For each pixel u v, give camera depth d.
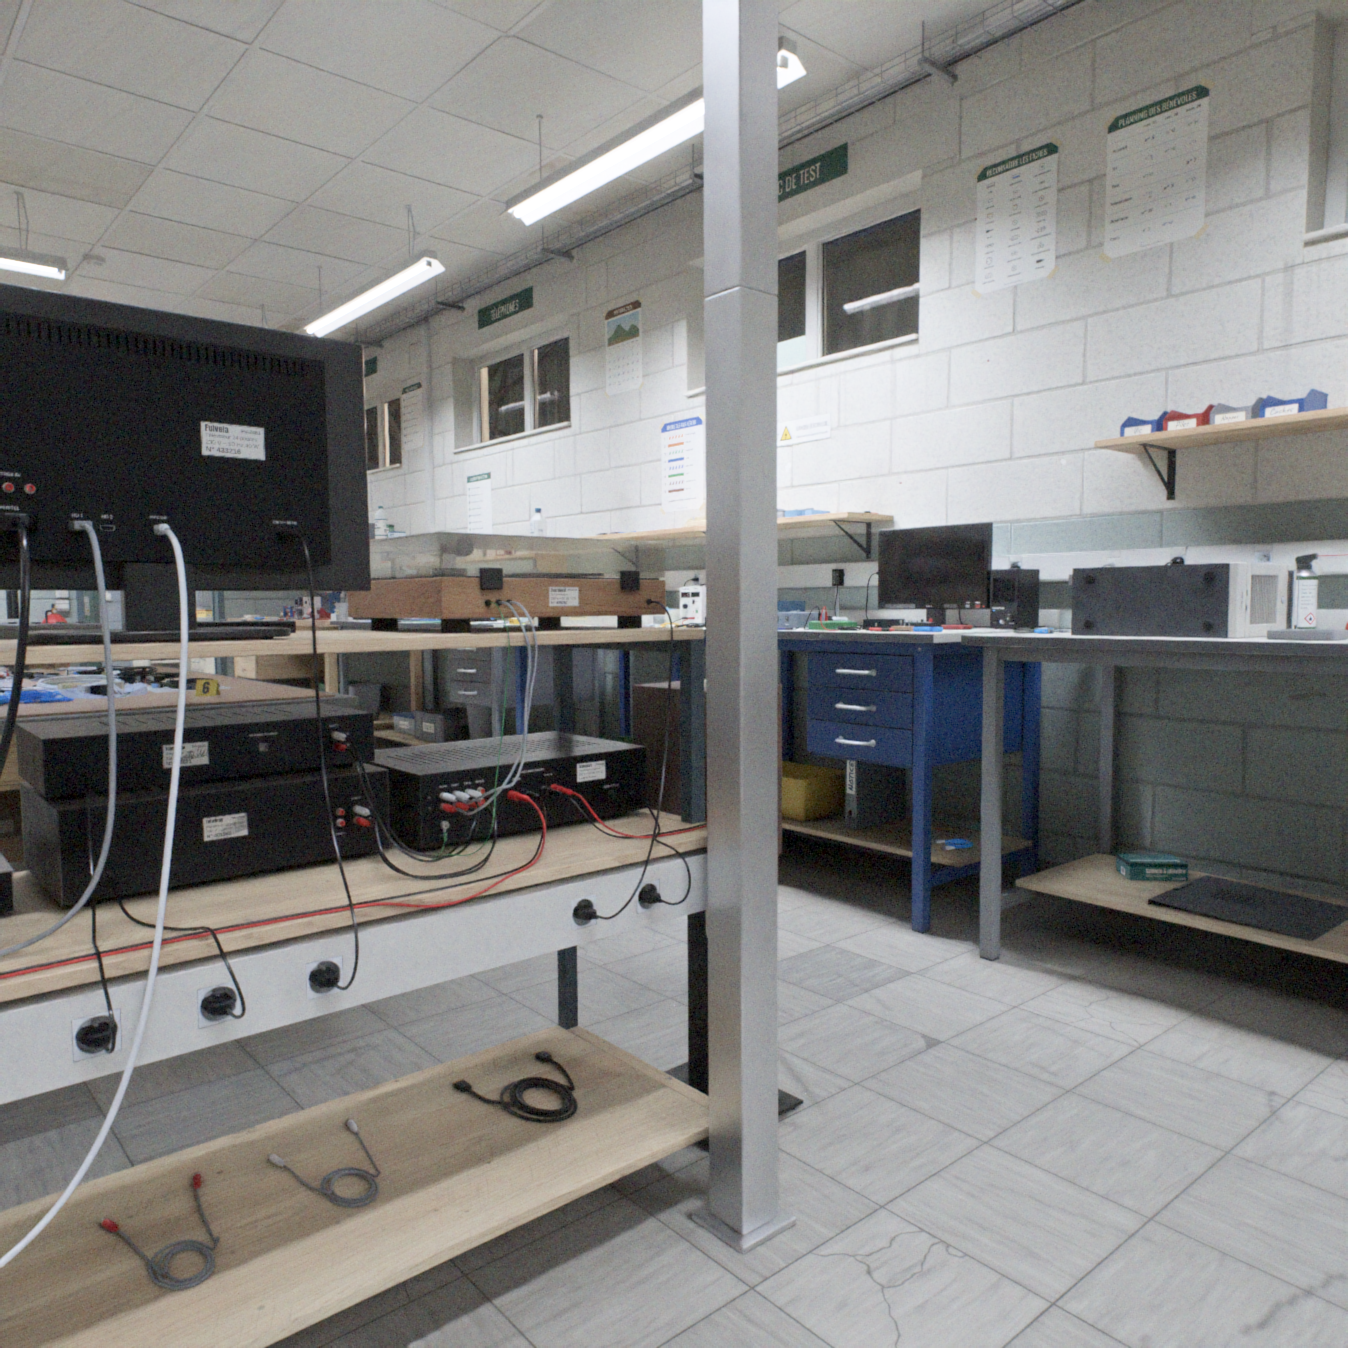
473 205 4.843
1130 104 3.087
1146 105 3.049
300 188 4.647
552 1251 1.556
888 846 3.321
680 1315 1.415
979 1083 2.084
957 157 3.545
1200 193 2.946
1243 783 2.944
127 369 1.197
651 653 4.993
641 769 1.762
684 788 1.707
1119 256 3.134
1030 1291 1.461
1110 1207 1.660
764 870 1.558
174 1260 1.328
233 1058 2.228
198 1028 1.130
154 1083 2.117
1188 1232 1.596
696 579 4.610
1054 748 3.383
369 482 7.397
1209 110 2.919
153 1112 1.996
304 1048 2.273
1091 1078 2.104
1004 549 3.486
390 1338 1.377
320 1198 1.461
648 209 4.622
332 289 6.120
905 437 3.772
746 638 1.507
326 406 1.382
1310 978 2.654
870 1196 1.692
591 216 4.992
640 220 4.878
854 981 2.644
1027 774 3.392
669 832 1.632
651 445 4.908
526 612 1.482
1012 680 3.345
